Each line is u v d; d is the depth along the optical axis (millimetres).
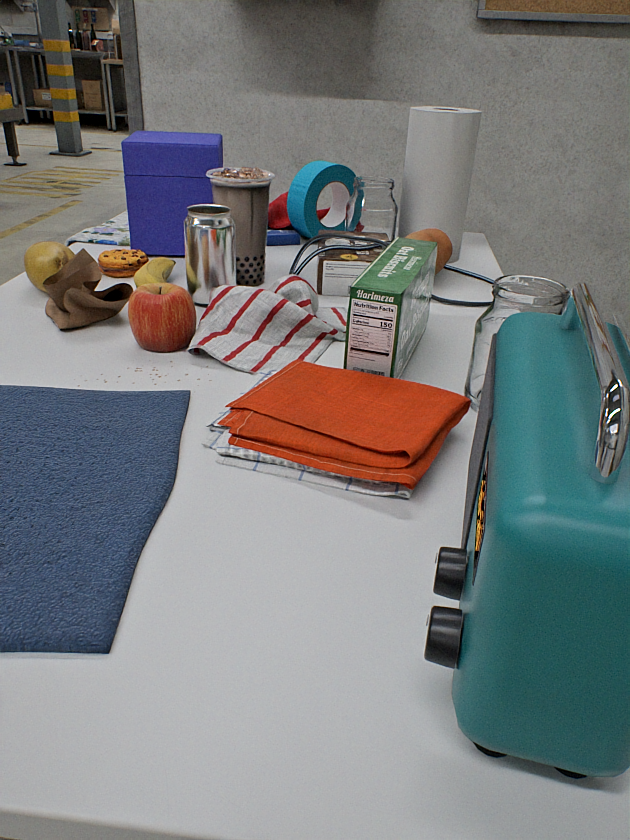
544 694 285
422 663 379
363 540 472
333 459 531
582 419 318
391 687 364
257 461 550
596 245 1788
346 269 922
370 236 1035
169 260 962
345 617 408
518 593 265
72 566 430
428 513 504
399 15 1589
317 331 788
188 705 349
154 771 317
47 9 6112
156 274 887
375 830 298
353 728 341
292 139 1746
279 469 542
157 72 1707
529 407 329
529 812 308
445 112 996
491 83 1635
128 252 997
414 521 494
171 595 418
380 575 442
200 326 759
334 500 513
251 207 901
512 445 302
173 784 312
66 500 493
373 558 456
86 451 552
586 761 296
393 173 1758
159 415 608
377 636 395
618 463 267
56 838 306
